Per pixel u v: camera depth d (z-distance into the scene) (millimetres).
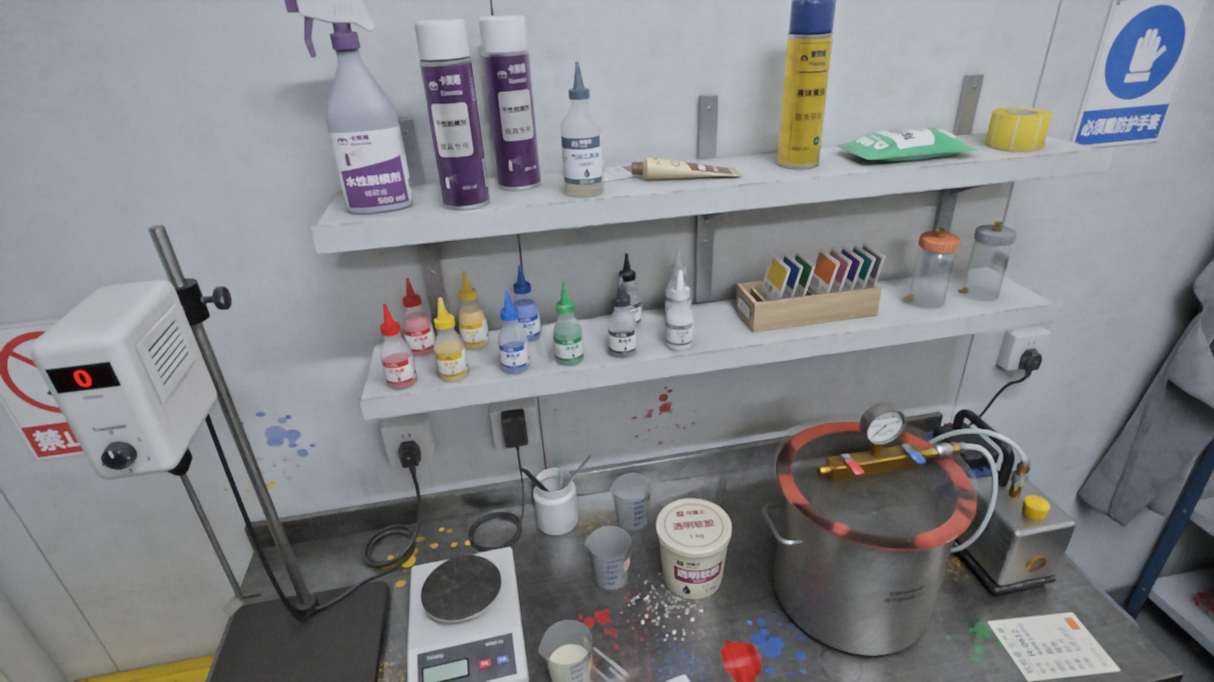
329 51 924
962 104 1140
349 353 1148
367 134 848
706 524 1129
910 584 947
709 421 1381
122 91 899
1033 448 1625
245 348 1107
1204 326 1442
